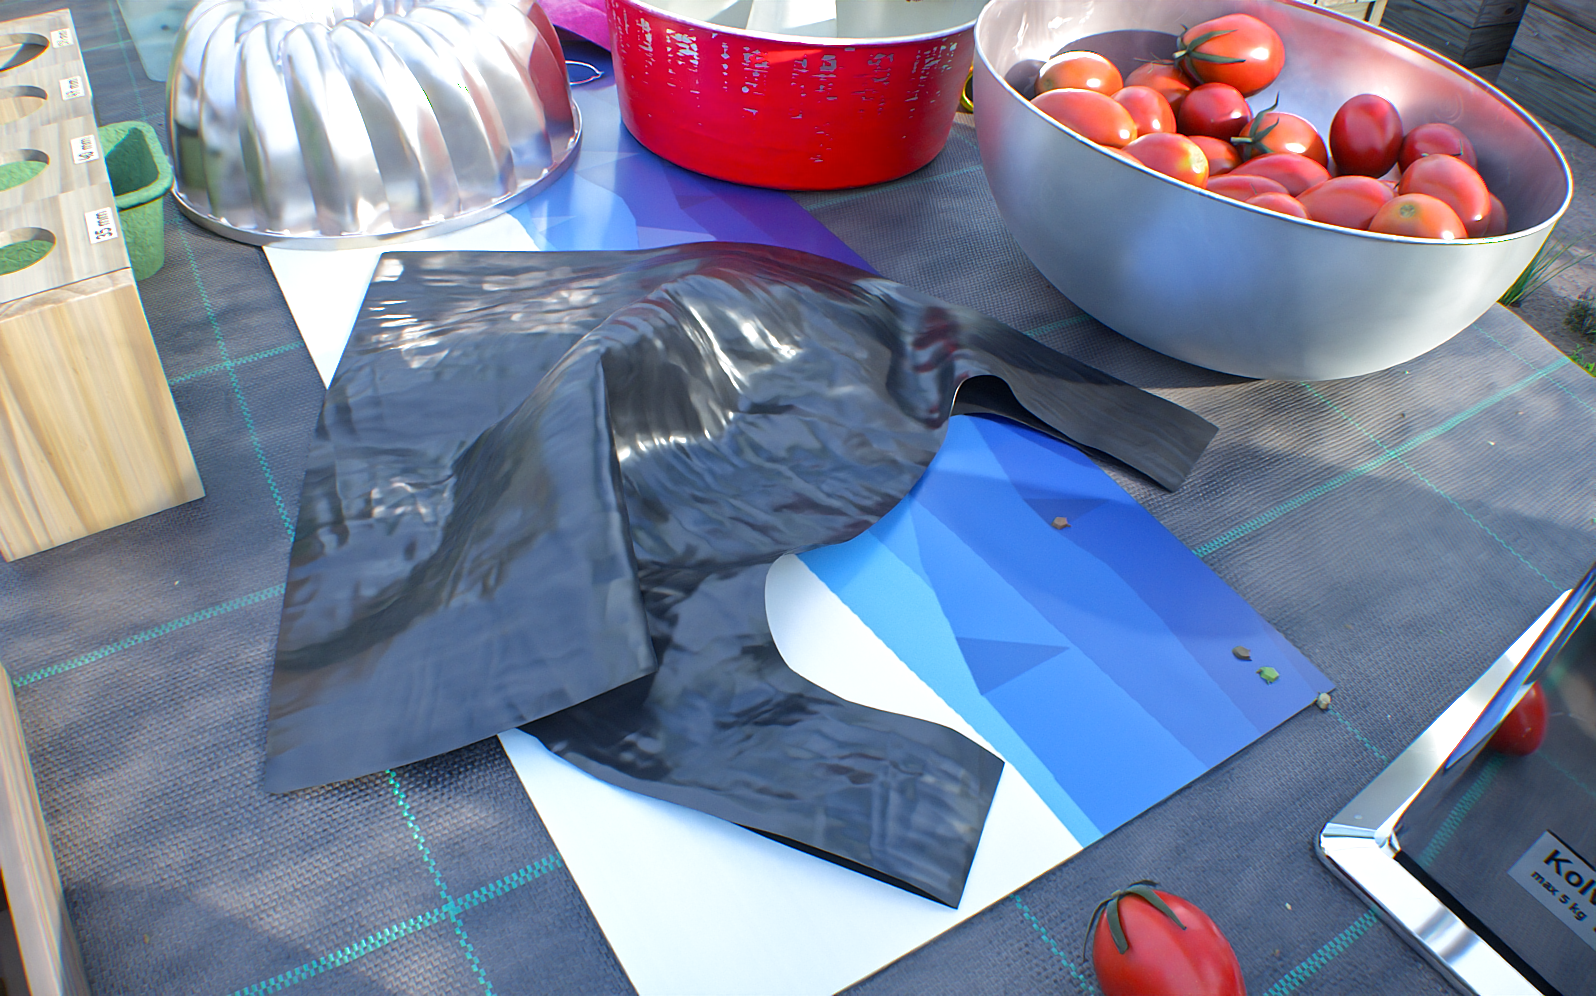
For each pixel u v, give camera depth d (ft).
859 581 1.472
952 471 1.635
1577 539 1.649
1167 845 1.231
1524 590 1.559
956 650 1.402
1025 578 1.496
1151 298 1.638
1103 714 1.346
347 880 1.130
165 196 2.063
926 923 1.140
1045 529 1.564
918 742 1.257
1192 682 1.389
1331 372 1.689
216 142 1.873
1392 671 1.432
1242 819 1.259
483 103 1.952
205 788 1.187
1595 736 0.951
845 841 1.163
